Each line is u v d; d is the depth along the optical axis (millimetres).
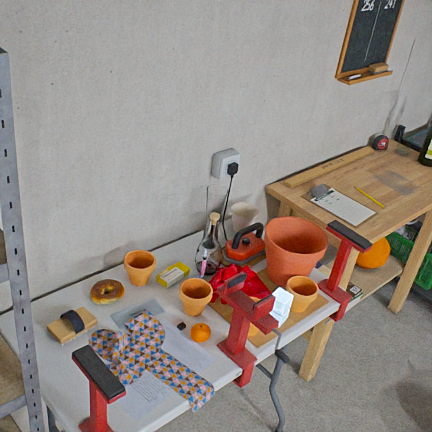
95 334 1524
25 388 1166
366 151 2496
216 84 1700
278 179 2227
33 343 1112
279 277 1758
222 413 2248
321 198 2129
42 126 1353
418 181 2358
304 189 2177
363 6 2003
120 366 1419
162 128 1640
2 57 765
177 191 1835
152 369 1448
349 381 2469
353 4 1960
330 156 2424
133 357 1469
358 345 2663
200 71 1625
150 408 1351
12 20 1162
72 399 1343
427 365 2603
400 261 2806
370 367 2553
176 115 1652
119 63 1414
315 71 2021
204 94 1687
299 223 1823
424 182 2358
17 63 1222
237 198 2096
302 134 2178
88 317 1534
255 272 1796
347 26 2008
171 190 1812
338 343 2659
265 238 1728
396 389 2459
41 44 1238
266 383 2405
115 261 1801
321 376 2474
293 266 1699
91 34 1314
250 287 1760
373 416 2321
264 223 2328
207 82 1669
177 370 1456
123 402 1355
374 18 2093
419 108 2814
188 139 1742
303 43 1889
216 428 2185
